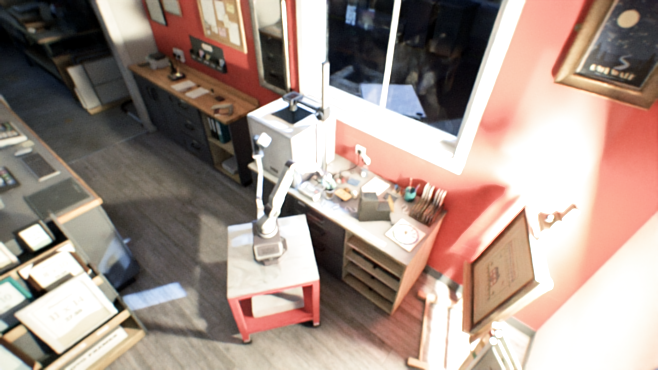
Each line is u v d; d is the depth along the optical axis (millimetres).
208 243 2989
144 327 2287
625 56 1332
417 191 2451
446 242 2534
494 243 1992
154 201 3349
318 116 2150
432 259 2738
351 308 2589
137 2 3521
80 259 1945
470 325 1877
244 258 2079
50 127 4240
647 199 1554
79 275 1884
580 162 1653
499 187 2008
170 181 3588
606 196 1658
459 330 2502
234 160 3633
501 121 1796
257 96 3114
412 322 2530
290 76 2669
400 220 2242
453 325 2529
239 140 3168
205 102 3161
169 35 3561
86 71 4256
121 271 2491
